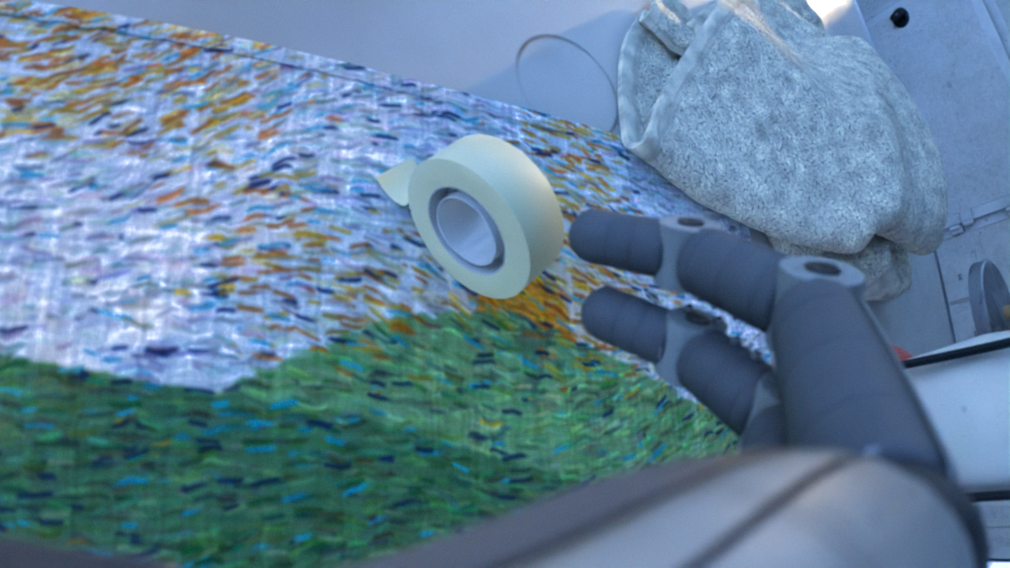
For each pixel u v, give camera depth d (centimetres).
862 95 32.1
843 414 5.8
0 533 13.0
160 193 17.8
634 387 25.1
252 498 16.8
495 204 17.8
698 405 26.7
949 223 161.3
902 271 36.4
